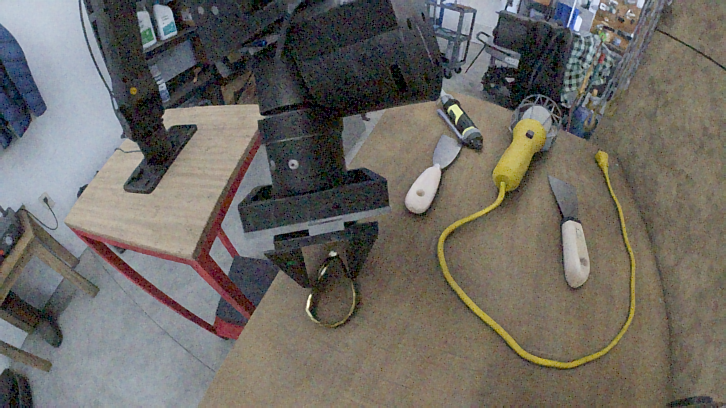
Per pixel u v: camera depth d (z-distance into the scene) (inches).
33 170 30.19
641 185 13.34
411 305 9.69
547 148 15.08
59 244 38.33
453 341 8.66
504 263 10.80
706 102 6.29
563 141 17.79
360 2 3.72
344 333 8.97
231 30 4.70
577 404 6.16
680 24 7.22
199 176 15.27
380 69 4.39
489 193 13.66
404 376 7.89
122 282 42.95
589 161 16.26
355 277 10.04
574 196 13.40
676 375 5.02
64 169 38.06
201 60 63.55
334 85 5.03
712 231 5.71
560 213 12.72
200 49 60.66
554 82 66.65
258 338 8.67
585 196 13.67
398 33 3.87
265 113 6.70
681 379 4.54
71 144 38.41
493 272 10.53
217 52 5.32
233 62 62.89
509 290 9.91
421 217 12.54
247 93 72.93
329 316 9.39
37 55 23.37
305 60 4.99
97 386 27.45
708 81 5.79
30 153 28.68
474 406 6.95
